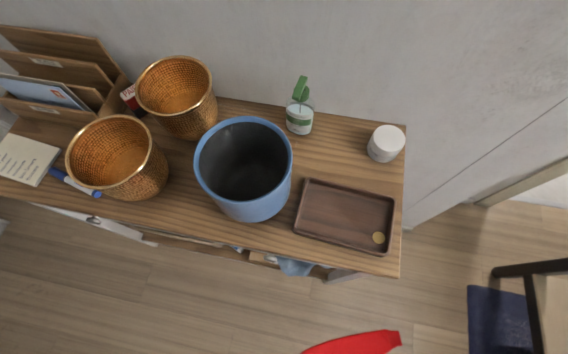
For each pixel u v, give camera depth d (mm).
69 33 582
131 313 1243
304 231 529
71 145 461
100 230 1395
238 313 1232
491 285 1249
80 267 1327
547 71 437
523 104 507
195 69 551
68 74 594
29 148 614
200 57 567
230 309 1239
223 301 1253
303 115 547
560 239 1318
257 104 655
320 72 537
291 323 1211
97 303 1263
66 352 1191
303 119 560
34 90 554
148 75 529
